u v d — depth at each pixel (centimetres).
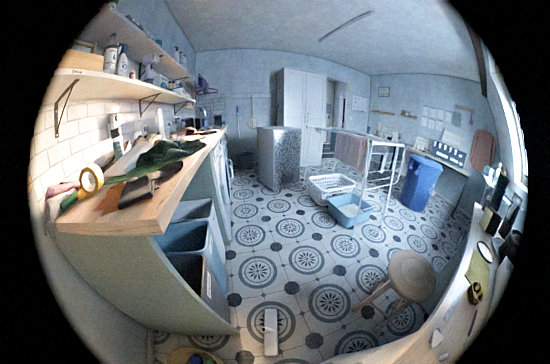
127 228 15.5
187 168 35.6
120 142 37.8
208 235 68.9
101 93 25.9
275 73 247.8
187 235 76.4
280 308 73.1
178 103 138.6
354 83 295.1
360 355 21.5
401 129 257.5
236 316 66.4
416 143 217.6
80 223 10.6
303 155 291.5
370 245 115.3
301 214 162.7
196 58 189.8
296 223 149.2
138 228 16.2
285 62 240.8
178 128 158.9
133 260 18.1
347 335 51.4
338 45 176.5
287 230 140.0
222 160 115.7
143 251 18.1
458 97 93.7
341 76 280.1
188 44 139.8
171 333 44.4
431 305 40.8
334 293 80.0
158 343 33.8
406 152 257.4
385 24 76.1
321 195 181.8
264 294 82.1
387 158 316.8
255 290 84.6
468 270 11.7
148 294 23.6
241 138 290.6
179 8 55.5
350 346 44.2
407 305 36.0
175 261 53.0
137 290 22.1
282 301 77.6
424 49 79.1
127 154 37.7
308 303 75.5
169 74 101.6
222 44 178.0
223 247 109.1
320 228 141.5
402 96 226.4
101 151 38.8
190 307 30.0
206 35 135.6
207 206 98.6
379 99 295.1
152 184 24.7
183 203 92.2
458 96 92.7
